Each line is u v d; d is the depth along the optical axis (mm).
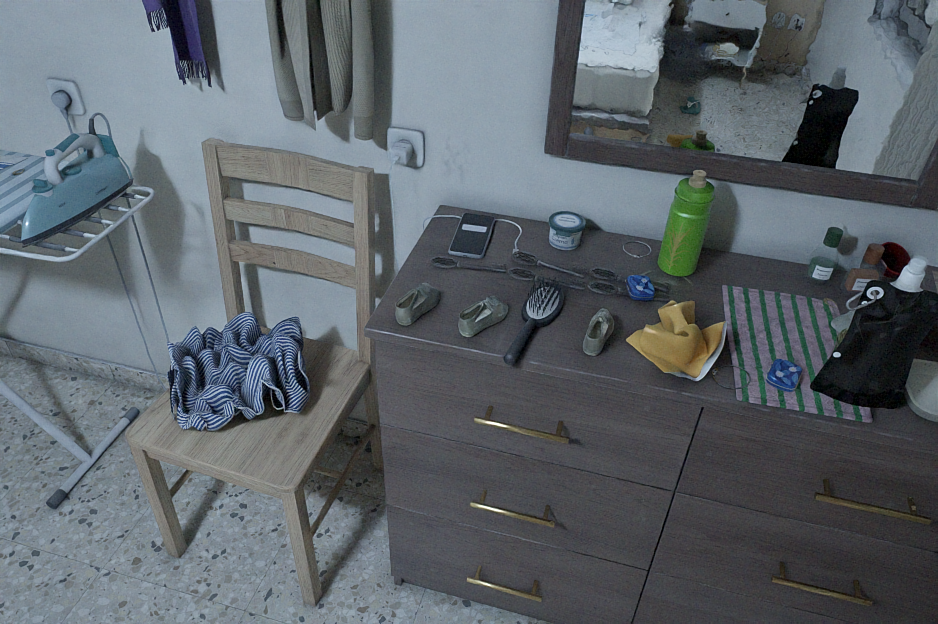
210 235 1846
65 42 1613
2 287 2219
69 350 2322
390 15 1372
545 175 1484
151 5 1400
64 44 1617
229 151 1584
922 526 1175
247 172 1608
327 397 1665
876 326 1026
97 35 1579
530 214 1550
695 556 1378
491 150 1484
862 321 1034
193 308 2033
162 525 1756
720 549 1346
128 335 2190
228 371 1587
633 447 1248
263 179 1610
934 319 996
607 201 1481
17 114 1780
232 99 1582
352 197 1545
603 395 1195
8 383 2314
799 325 1265
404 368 1287
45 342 2332
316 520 1689
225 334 1662
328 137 1573
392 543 1644
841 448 1125
